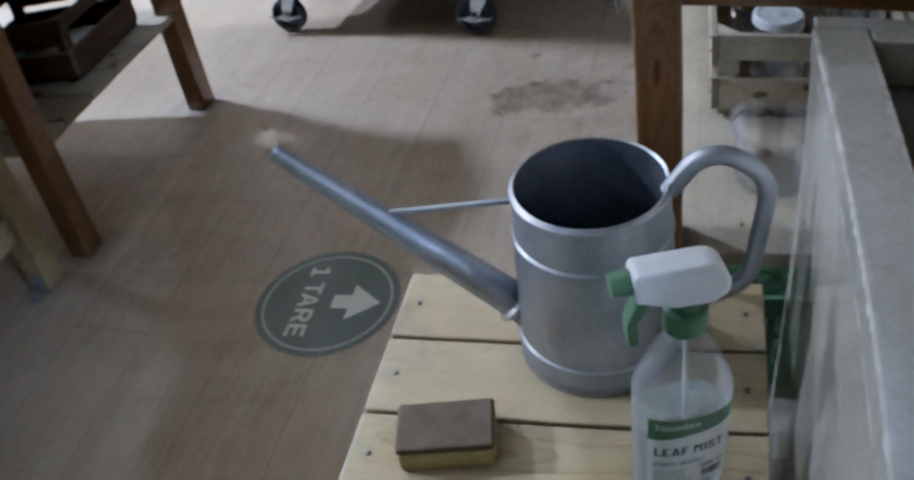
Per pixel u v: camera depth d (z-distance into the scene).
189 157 2.157
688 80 1.183
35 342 1.696
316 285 1.697
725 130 1.078
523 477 0.745
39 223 2.045
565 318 0.748
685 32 1.292
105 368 1.605
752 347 0.814
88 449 1.450
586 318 0.739
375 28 2.563
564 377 0.796
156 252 1.867
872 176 0.516
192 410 1.490
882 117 0.562
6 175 1.663
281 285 1.714
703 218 0.954
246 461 1.386
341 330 1.590
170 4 2.137
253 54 2.566
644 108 0.812
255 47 2.603
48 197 1.787
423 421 0.772
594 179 0.812
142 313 1.714
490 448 0.745
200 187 2.040
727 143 1.056
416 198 1.867
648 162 0.760
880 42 0.646
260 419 1.452
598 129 1.965
